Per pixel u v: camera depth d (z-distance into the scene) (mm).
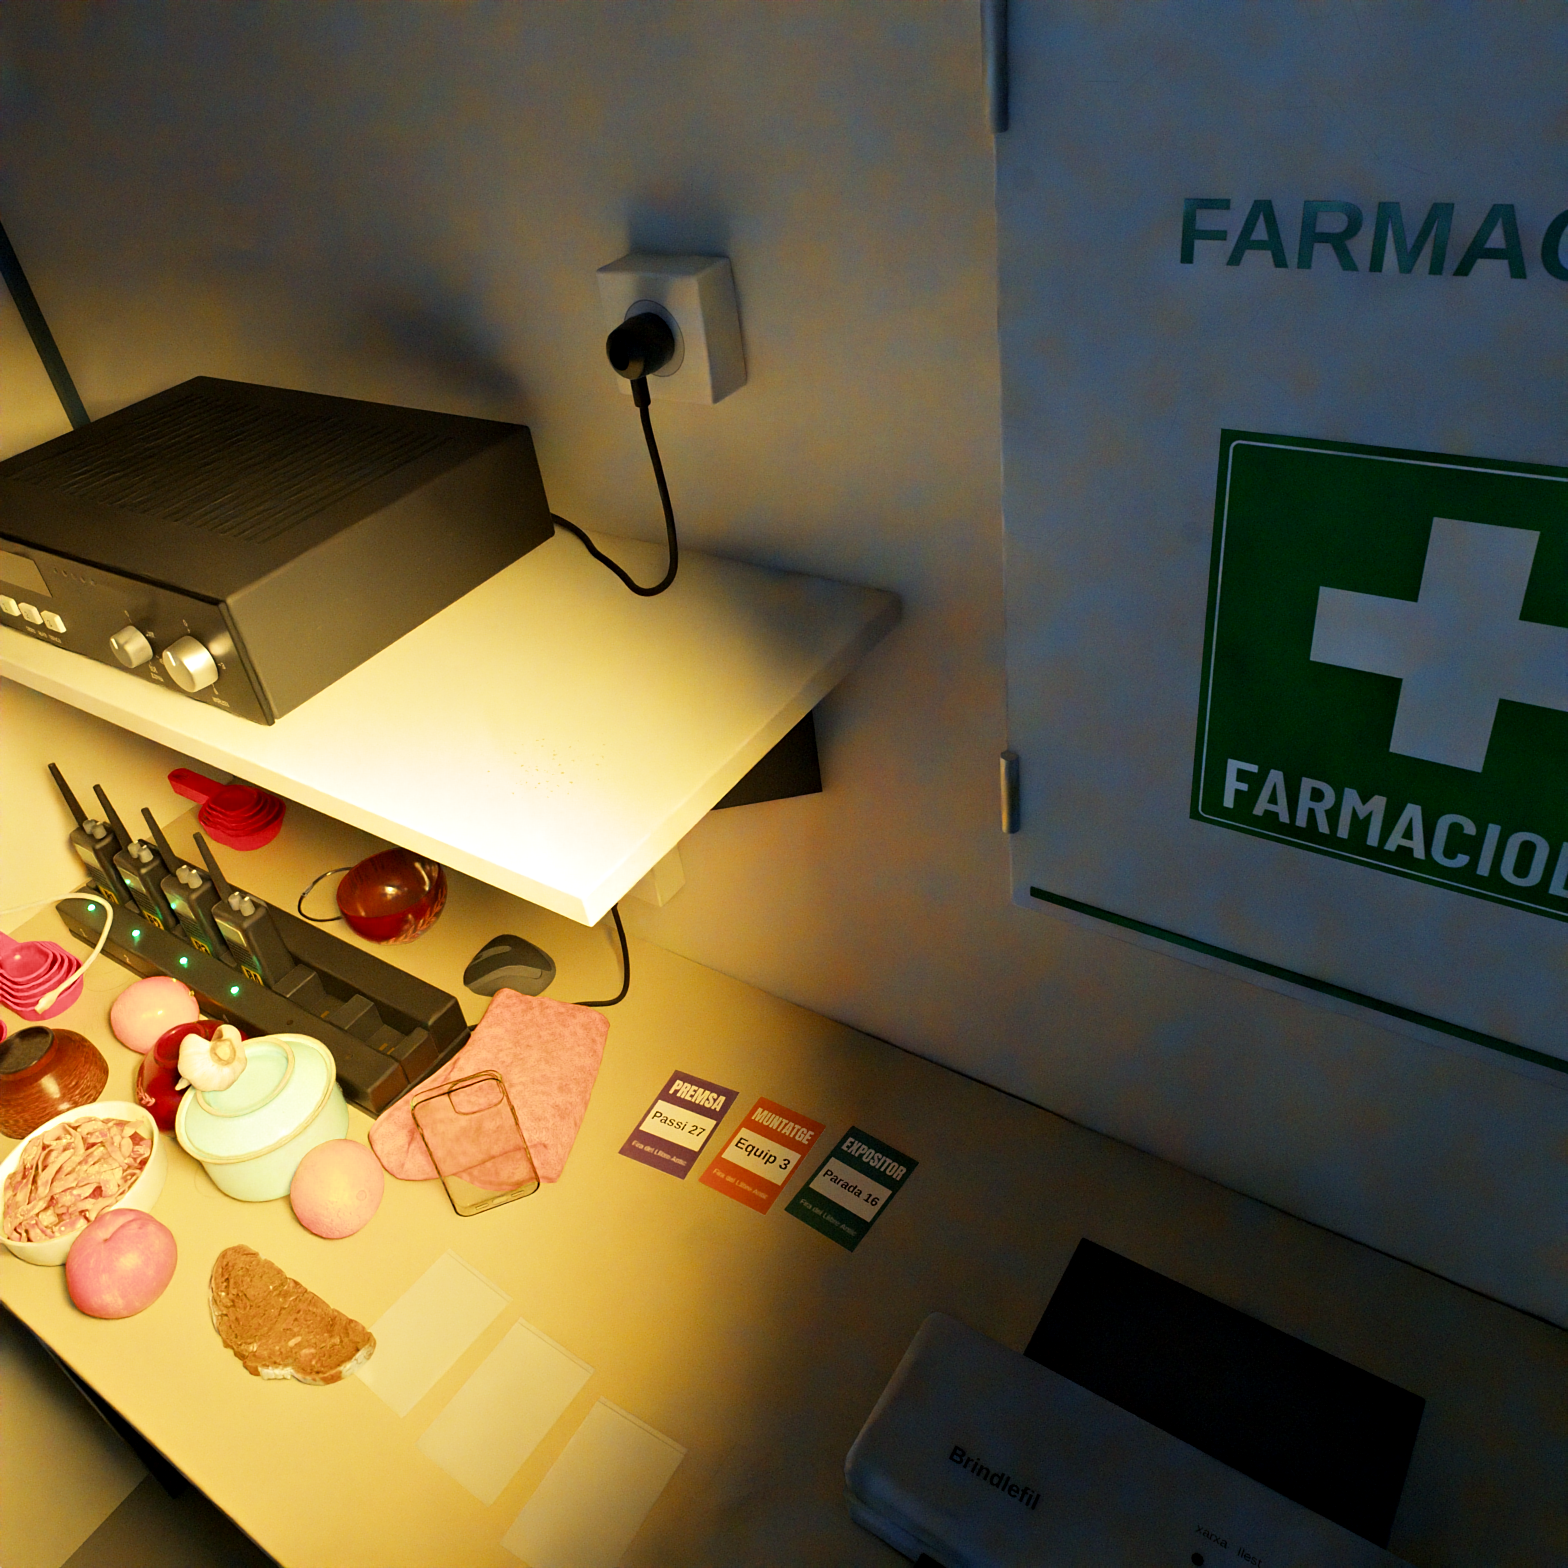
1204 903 650
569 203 861
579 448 987
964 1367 846
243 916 1249
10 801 1467
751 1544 853
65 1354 1036
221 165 1049
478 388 1017
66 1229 1084
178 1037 1217
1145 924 681
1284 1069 917
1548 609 476
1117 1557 745
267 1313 1026
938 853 1004
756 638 855
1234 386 499
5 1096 1211
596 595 936
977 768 929
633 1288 1016
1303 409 488
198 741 849
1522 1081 805
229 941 1282
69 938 1468
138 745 1582
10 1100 1210
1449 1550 797
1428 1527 809
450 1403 959
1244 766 591
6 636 1015
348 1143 1087
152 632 855
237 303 1142
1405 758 542
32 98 1151
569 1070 1159
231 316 1158
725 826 1148
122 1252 1022
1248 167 453
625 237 849
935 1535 777
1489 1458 836
